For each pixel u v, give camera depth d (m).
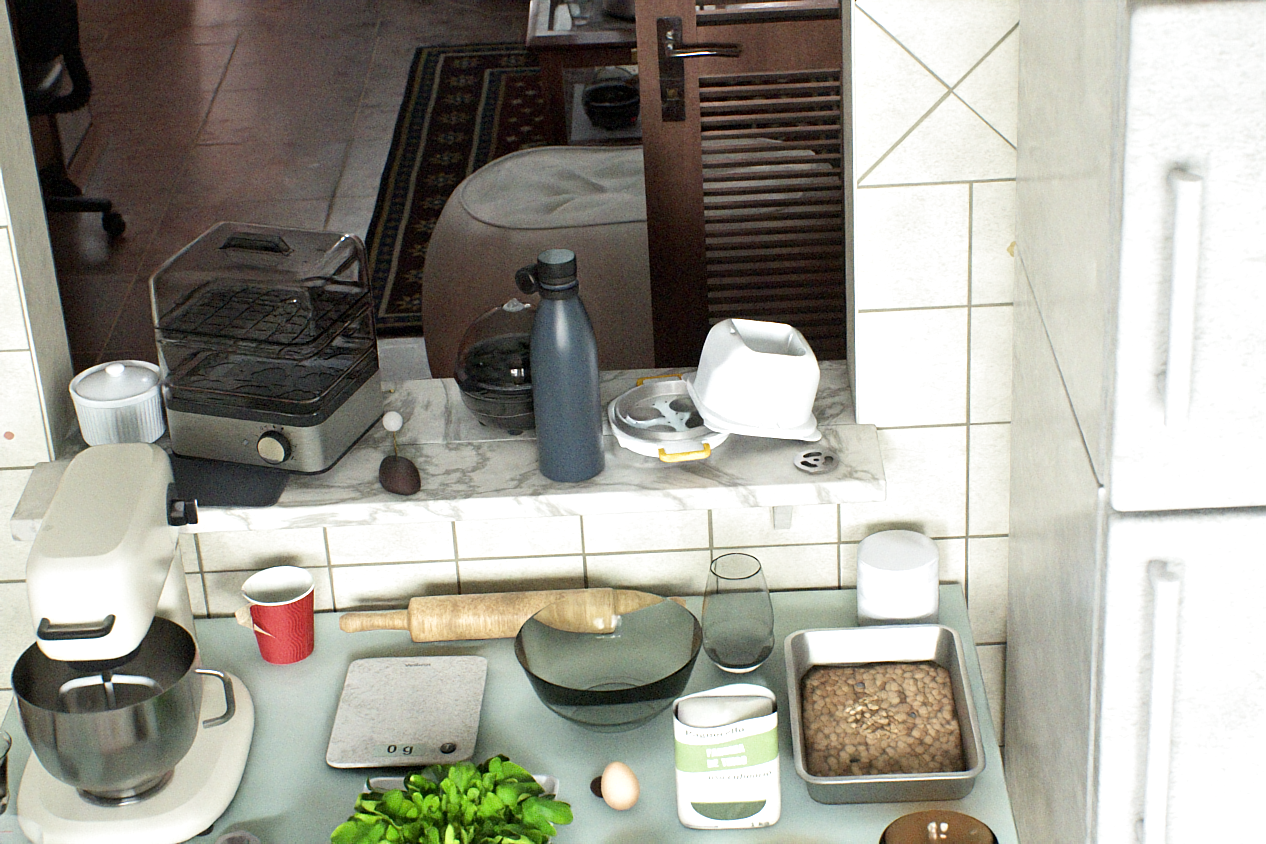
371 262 5.984
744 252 4.728
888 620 2.989
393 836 2.602
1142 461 2.262
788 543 3.110
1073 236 2.432
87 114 6.723
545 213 4.855
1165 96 2.099
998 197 2.893
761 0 4.090
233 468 3.005
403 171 6.508
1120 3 2.129
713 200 4.767
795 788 2.745
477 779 2.668
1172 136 2.116
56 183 6.430
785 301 4.788
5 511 3.082
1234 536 2.300
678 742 2.641
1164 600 2.261
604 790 2.711
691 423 3.026
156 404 3.059
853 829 2.674
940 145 2.862
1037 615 2.825
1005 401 3.017
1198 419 2.243
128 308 5.835
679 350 4.365
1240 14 2.066
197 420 2.974
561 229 4.732
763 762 2.643
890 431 3.036
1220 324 2.198
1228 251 2.166
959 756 2.773
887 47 2.807
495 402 3.003
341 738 2.846
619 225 4.683
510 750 2.838
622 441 3.001
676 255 4.280
